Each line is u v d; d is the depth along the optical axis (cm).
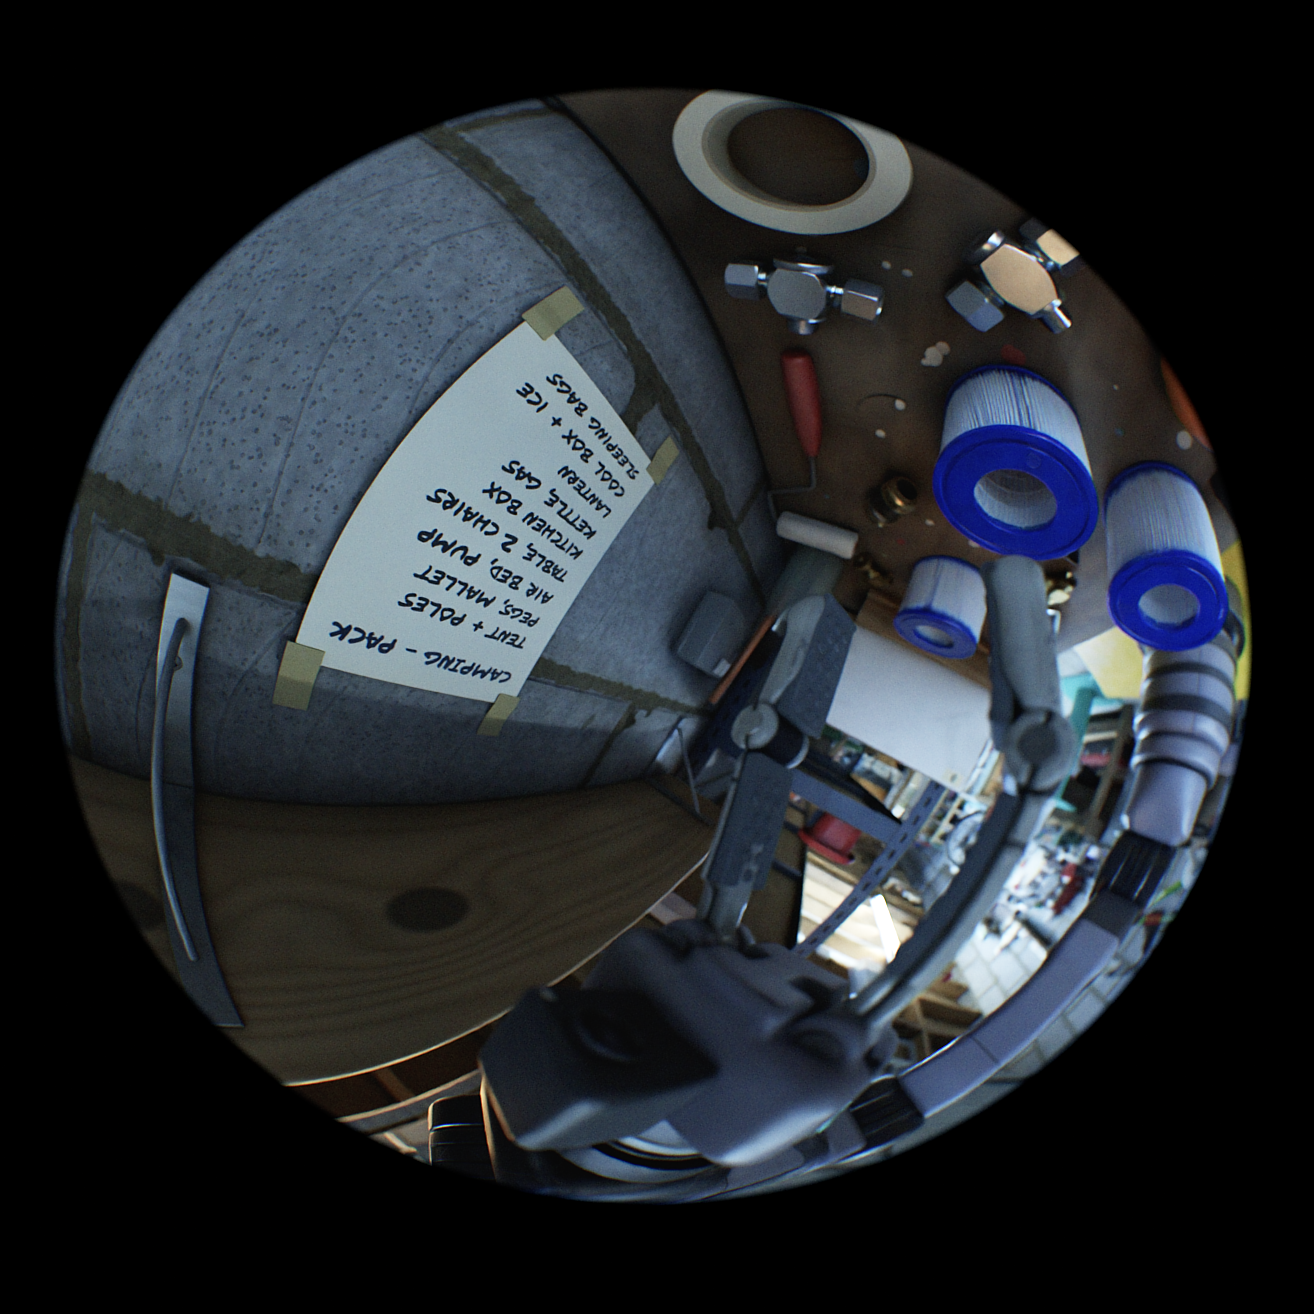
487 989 8.9
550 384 13.9
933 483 14.2
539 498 17.4
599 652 28.8
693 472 26.7
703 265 12.3
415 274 5.6
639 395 18.5
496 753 24.3
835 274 8.8
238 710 8.3
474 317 9.0
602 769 39.5
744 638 45.4
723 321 17.2
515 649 21.3
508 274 8.3
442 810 20.6
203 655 6.3
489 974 9.9
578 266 9.9
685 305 16.0
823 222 5.2
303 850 9.4
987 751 276.2
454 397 10.9
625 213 8.1
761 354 19.0
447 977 8.5
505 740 24.5
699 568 34.9
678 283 14.3
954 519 15.4
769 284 10.6
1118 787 71.3
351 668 13.0
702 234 9.6
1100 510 8.9
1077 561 13.1
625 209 7.8
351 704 13.8
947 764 35.5
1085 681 97.8
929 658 40.5
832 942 155.8
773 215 5.8
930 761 36.9
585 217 7.4
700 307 16.8
